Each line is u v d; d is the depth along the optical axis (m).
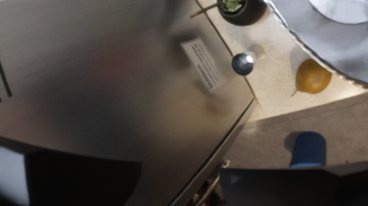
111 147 0.150
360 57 0.101
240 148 1.754
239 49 0.335
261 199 0.051
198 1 0.339
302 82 0.227
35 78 0.121
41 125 0.115
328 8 0.185
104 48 0.174
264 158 1.574
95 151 0.139
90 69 0.158
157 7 0.248
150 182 0.162
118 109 0.166
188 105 0.226
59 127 0.125
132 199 0.144
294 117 1.157
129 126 0.168
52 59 0.135
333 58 0.095
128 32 0.201
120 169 0.067
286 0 0.122
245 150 1.714
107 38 0.180
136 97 0.183
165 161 0.180
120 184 0.067
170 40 0.242
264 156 1.562
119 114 0.165
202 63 0.270
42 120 0.117
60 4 0.151
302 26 0.114
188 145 0.206
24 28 0.120
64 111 0.132
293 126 1.195
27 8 0.124
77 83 0.146
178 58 0.241
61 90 0.135
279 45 0.274
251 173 0.060
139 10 0.223
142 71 0.197
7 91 0.101
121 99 0.171
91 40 0.167
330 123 0.960
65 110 0.133
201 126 0.229
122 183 0.069
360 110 0.767
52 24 0.141
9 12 0.110
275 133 1.349
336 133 0.949
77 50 0.154
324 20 0.177
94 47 0.167
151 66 0.208
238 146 1.761
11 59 0.108
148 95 0.193
